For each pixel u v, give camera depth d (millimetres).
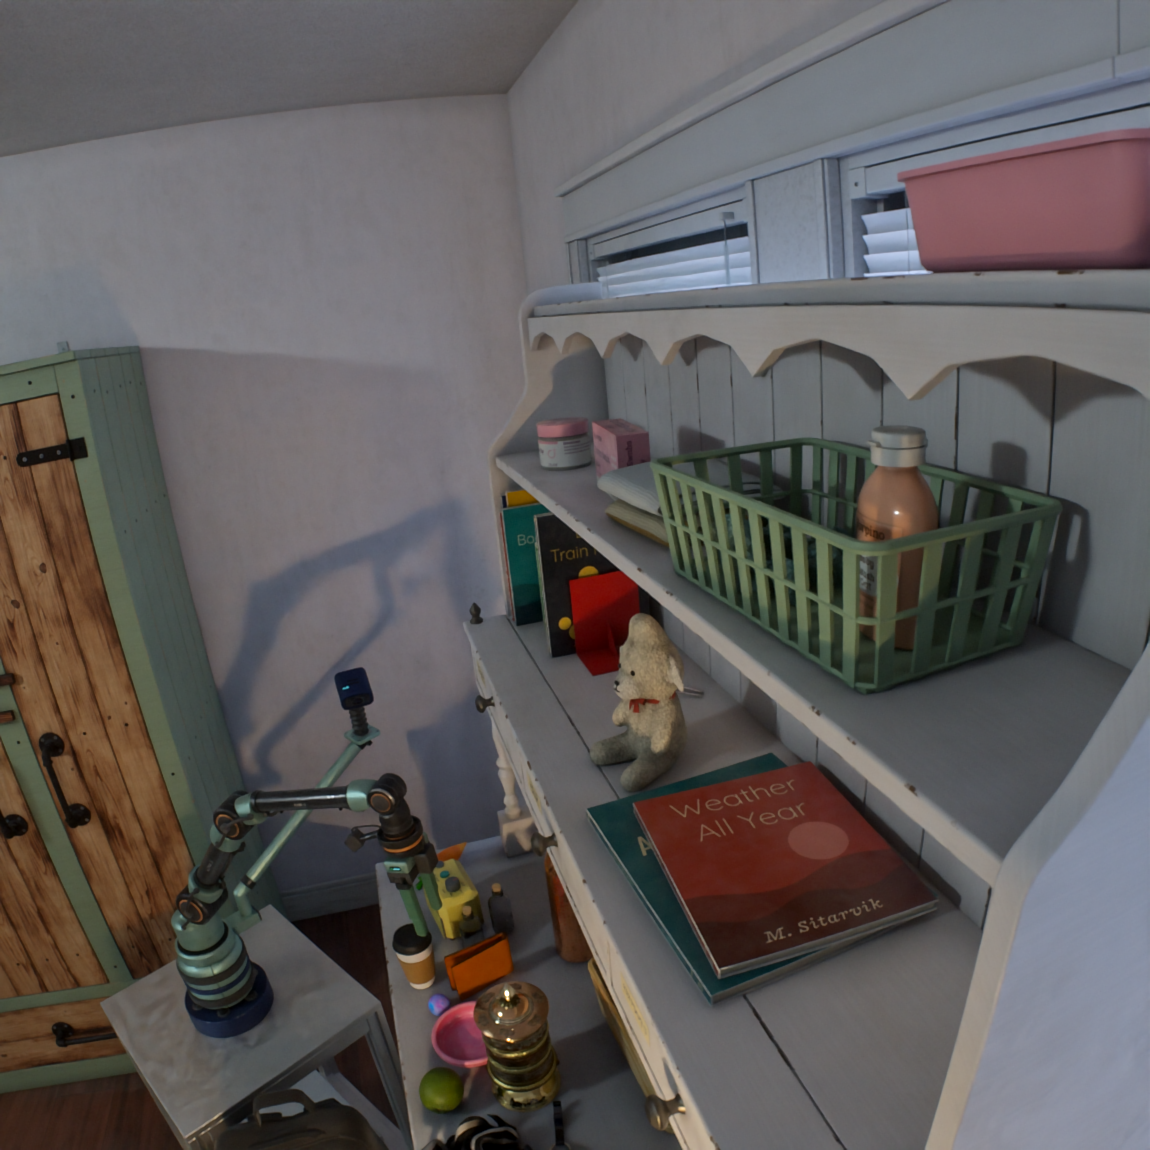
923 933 628
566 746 998
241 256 2031
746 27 907
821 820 761
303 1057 1308
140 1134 1811
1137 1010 357
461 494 2410
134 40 1265
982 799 351
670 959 644
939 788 364
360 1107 1770
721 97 947
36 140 1699
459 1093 999
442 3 1371
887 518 483
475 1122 954
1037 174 326
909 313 421
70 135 1730
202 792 1928
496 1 1393
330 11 1325
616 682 887
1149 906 321
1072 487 470
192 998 1351
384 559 2401
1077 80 473
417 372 2266
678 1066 538
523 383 2364
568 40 1533
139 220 1920
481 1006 1000
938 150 671
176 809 1823
